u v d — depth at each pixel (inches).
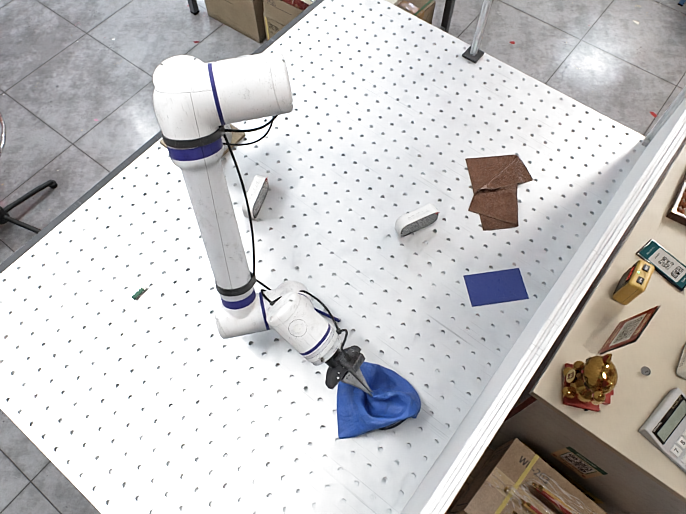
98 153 114.70
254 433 55.51
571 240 65.57
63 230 66.24
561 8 134.65
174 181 69.47
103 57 127.24
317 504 52.53
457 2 135.65
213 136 43.16
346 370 52.80
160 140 71.78
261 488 53.18
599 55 127.42
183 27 131.72
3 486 85.49
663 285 61.49
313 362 51.68
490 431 30.23
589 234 63.13
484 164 70.52
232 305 52.66
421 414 56.35
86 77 124.41
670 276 61.56
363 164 70.65
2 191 110.41
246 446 54.94
